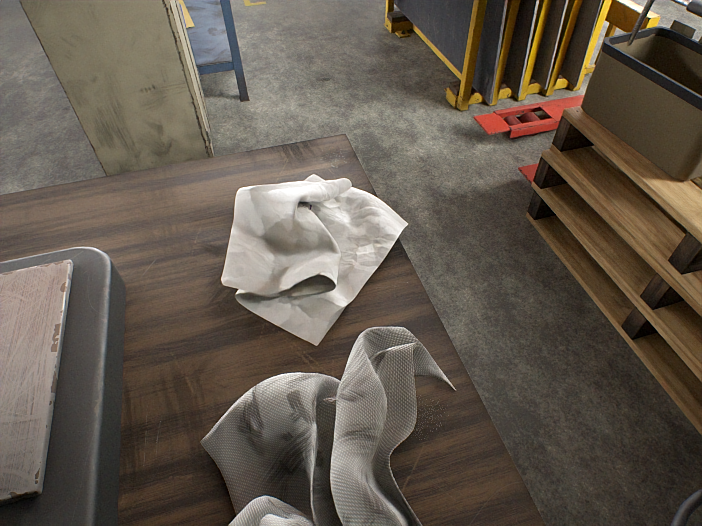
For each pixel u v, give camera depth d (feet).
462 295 5.073
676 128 3.831
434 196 6.172
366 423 1.143
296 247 1.853
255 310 1.678
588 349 4.604
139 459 1.343
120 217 2.031
